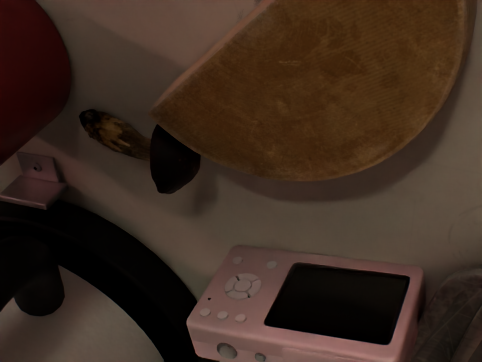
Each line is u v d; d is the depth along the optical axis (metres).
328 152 0.252
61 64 0.308
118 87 0.313
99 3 0.291
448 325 0.310
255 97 0.249
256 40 0.235
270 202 0.315
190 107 0.265
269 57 0.237
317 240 0.317
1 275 0.271
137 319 0.354
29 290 0.306
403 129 0.234
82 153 0.347
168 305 0.357
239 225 0.332
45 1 0.301
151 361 0.355
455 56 0.211
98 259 0.365
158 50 0.292
